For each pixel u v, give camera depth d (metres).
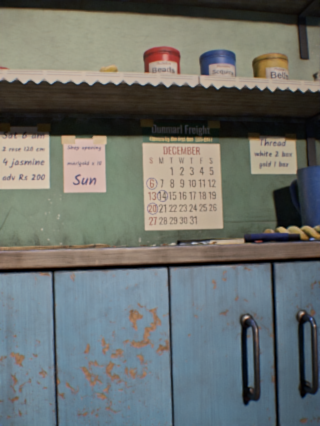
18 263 0.658
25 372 0.659
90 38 1.203
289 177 1.274
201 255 0.707
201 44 1.257
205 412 0.701
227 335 0.717
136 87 0.996
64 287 0.678
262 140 1.266
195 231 1.214
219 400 0.707
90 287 0.685
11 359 0.657
